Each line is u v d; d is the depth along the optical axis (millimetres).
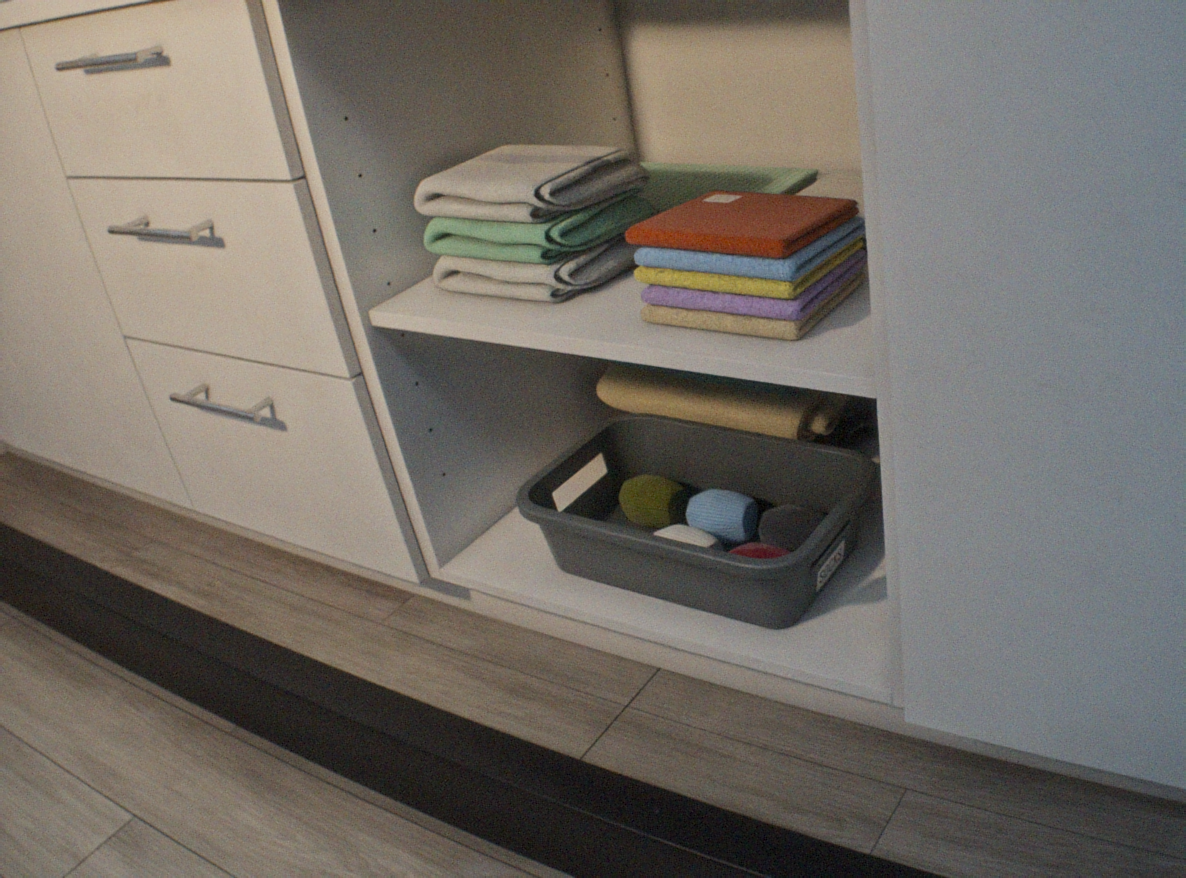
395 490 1239
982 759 1106
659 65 1424
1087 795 1046
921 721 1021
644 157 1511
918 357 818
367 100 1076
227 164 1069
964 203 738
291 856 1227
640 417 1363
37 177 1266
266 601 1455
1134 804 1028
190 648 1369
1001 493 846
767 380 936
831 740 1152
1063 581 862
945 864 992
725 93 1403
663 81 1434
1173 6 609
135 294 1281
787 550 1183
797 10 1298
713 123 1434
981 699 970
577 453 1307
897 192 756
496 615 1382
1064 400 780
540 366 1407
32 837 1254
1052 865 976
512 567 1288
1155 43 625
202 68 1015
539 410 1420
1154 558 812
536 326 1046
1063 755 961
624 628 1186
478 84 1214
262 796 1318
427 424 1241
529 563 1292
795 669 1093
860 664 1089
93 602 1476
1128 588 837
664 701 1229
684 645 1154
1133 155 667
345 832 1260
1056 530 840
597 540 1189
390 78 1097
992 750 1101
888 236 777
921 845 1015
